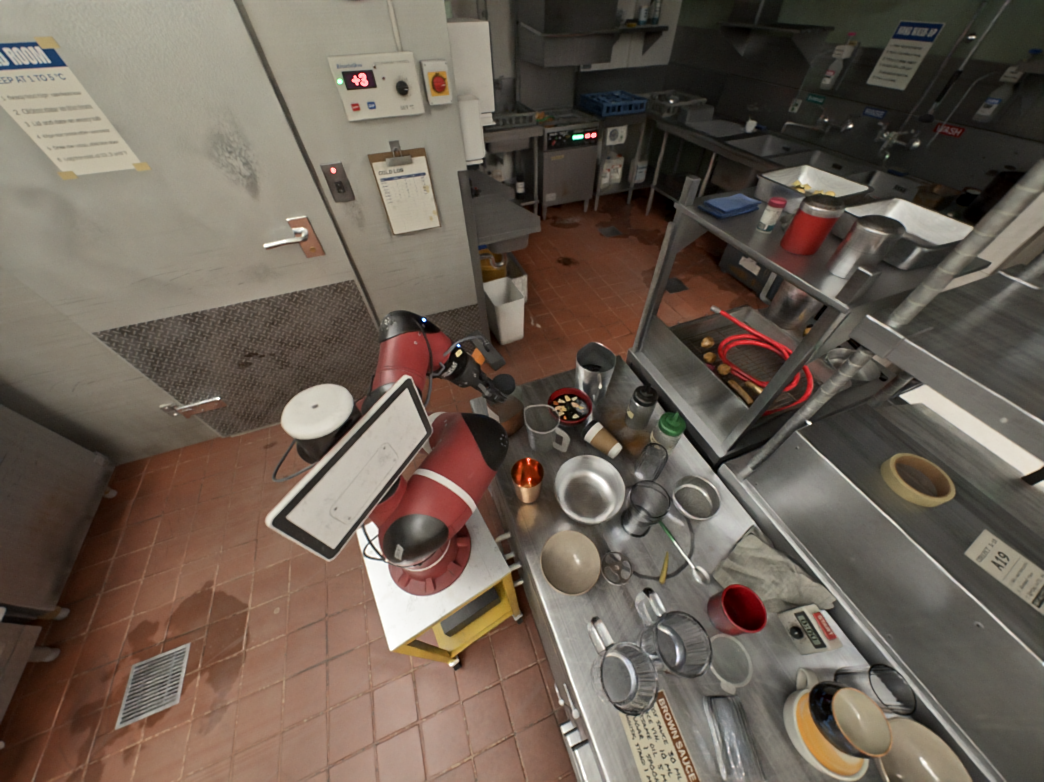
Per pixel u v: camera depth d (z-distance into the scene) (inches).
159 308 57.52
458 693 51.75
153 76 40.69
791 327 49.59
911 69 86.35
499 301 103.07
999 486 27.85
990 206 70.89
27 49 36.49
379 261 66.44
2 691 46.80
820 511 27.32
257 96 44.80
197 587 61.29
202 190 49.22
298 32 43.16
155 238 51.05
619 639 27.51
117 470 76.27
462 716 50.14
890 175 91.84
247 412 77.93
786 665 26.36
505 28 124.19
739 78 124.12
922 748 22.70
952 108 82.35
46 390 61.22
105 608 59.35
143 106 41.99
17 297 51.09
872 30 90.91
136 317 57.23
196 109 43.69
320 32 43.80
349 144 52.57
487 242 74.07
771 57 114.12
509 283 99.27
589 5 106.77
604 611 28.74
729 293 116.29
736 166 109.88
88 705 51.34
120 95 40.79
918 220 28.05
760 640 27.37
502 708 50.61
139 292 54.98
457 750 47.92
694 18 134.53
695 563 31.01
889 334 20.72
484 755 47.55
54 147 41.70
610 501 34.42
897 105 90.60
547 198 145.88
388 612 31.84
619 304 113.05
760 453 33.42
